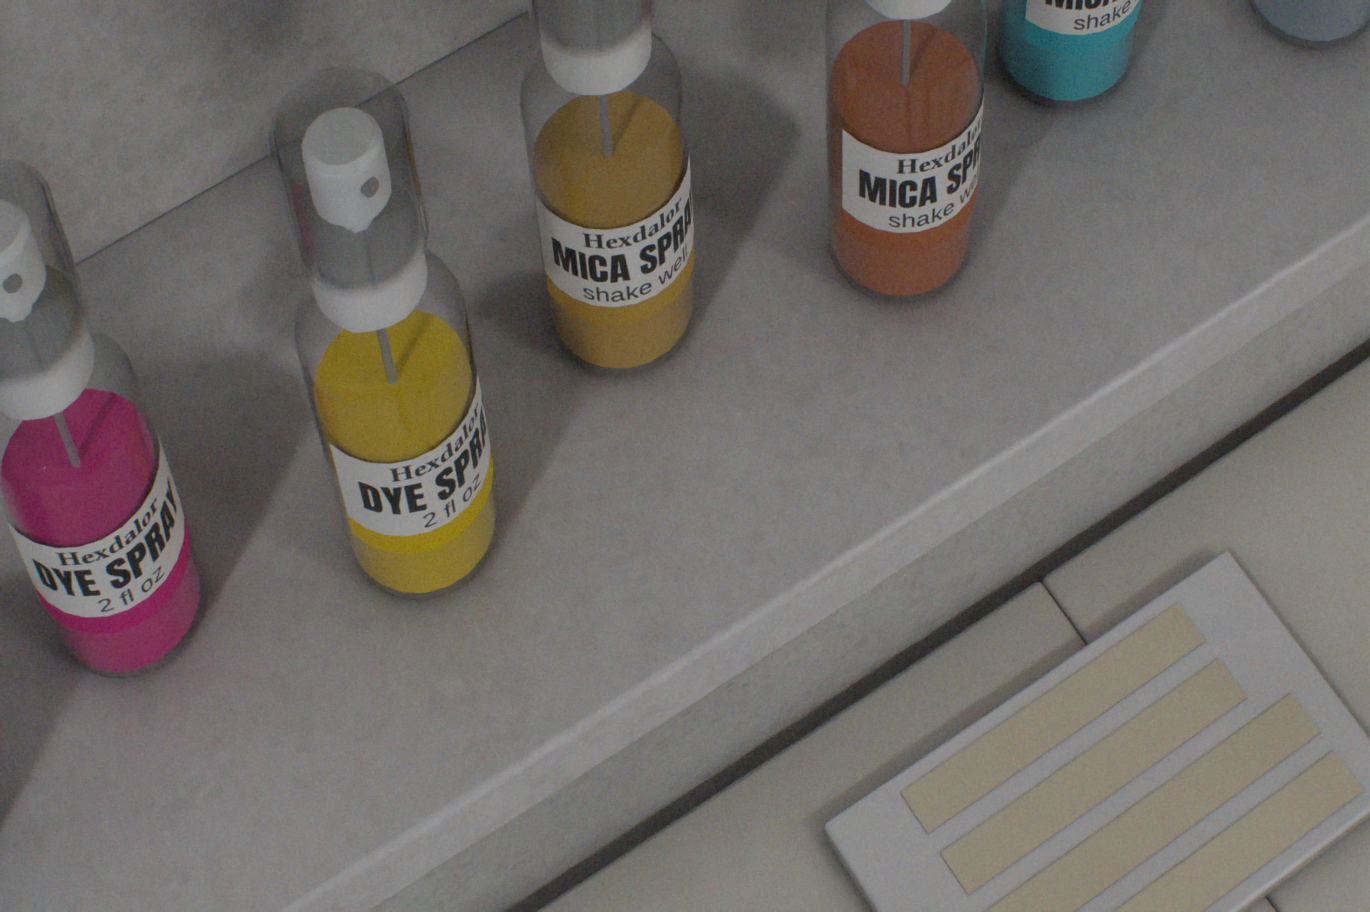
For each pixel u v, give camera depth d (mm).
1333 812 904
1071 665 940
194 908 495
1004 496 553
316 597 531
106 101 552
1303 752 917
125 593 497
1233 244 567
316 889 497
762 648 534
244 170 590
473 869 884
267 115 584
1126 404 558
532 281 570
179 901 496
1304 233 568
